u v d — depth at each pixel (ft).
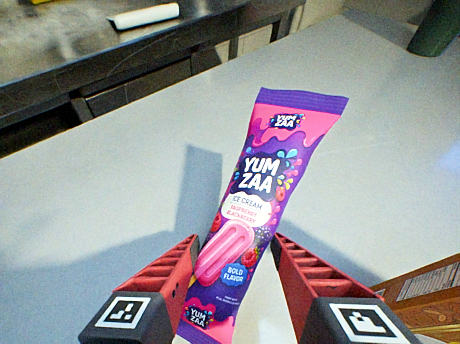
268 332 0.524
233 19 1.545
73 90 1.255
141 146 0.871
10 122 1.271
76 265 0.624
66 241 0.664
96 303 0.569
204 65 3.631
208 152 0.843
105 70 1.280
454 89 1.011
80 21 1.428
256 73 1.131
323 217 0.682
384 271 0.591
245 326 0.532
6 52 1.224
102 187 0.768
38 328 0.542
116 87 1.494
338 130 0.888
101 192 0.757
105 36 1.297
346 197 0.718
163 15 1.358
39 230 0.686
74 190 0.765
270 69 1.148
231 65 1.181
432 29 1.087
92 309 0.561
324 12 3.687
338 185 0.744
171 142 0.879
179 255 0.384
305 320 0.246
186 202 0.725
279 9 1.720
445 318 0.324
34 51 1.221
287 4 1.734
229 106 0.992
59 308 0.565
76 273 0.611
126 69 1.344
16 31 1.369
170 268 0.316
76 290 0.587
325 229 0.660
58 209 0.725
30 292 0.588
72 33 1.333
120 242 0.657
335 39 1.305
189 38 1.449
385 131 0.877
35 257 0.640
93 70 1.244
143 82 1.581
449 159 0.791
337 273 0.271
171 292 0.284
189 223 0.684
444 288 0.318
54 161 0.842
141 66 1.499
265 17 1.692
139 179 0.783
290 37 1.335
